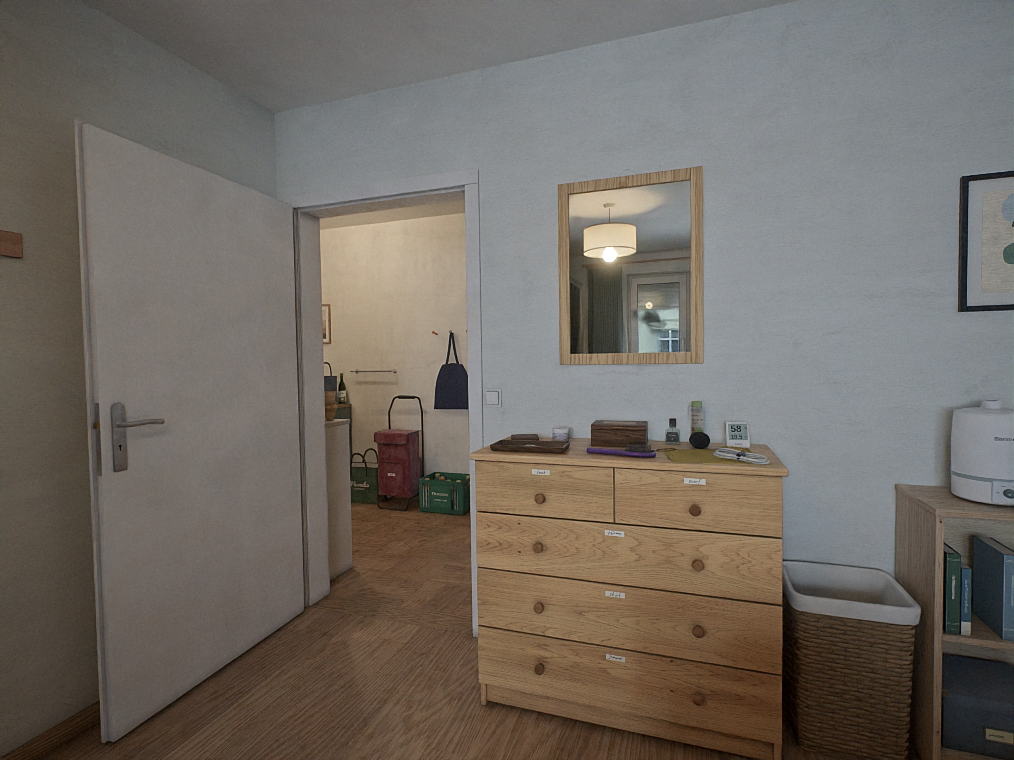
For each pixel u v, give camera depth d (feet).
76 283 5.726
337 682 6.555
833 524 6.047
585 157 6.828
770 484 4.929
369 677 6.648
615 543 5.435
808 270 6.032
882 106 5.735
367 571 10.017
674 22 6.317
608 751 5.336
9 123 5.166
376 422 15.526
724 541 5.083
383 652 7.215
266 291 7.649
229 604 6.986
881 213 5.776
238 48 6.707
